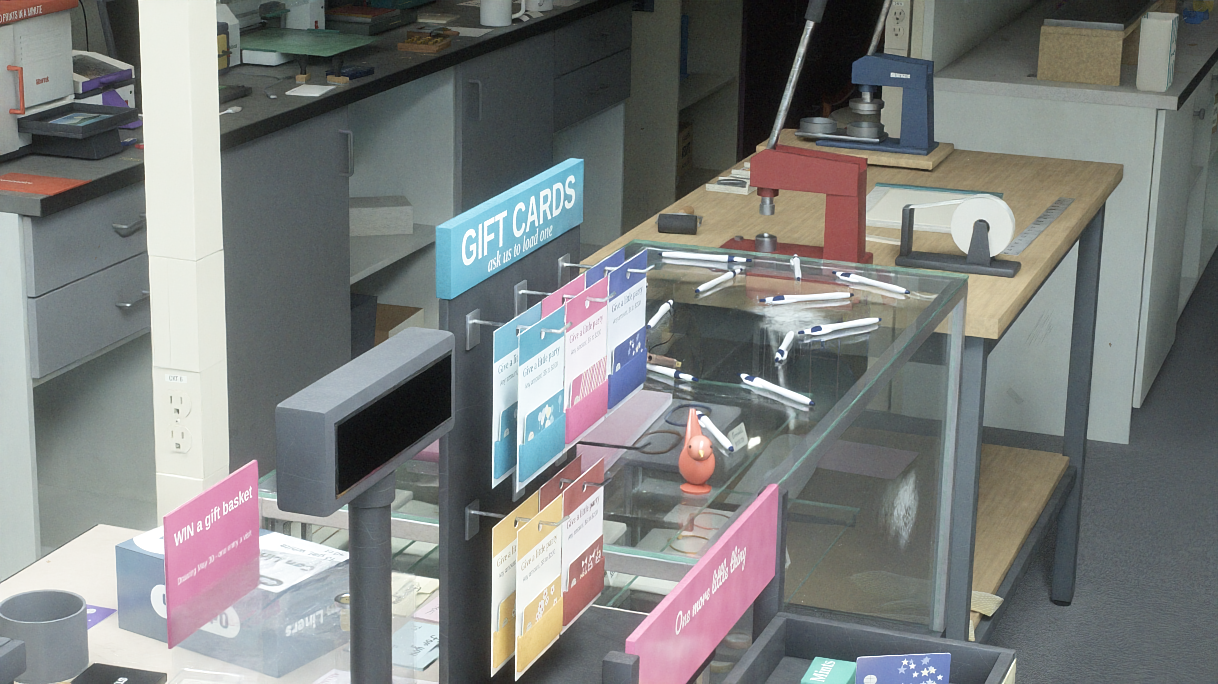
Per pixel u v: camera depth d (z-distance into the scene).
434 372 1.765
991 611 3.871
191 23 2.376
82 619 2.141
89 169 4.297
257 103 4.948
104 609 2.290
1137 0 6.041
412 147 5.854
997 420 5.821
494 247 1.995
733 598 2.073
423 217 5.894
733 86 8.070
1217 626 4.650
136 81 4.934
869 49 4.480
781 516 2.181
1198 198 6.792
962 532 3.575
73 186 4.147
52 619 2.190
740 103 8.088
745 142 8.148
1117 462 5.591
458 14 6.208
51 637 2.116
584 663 2.163
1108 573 4.909
